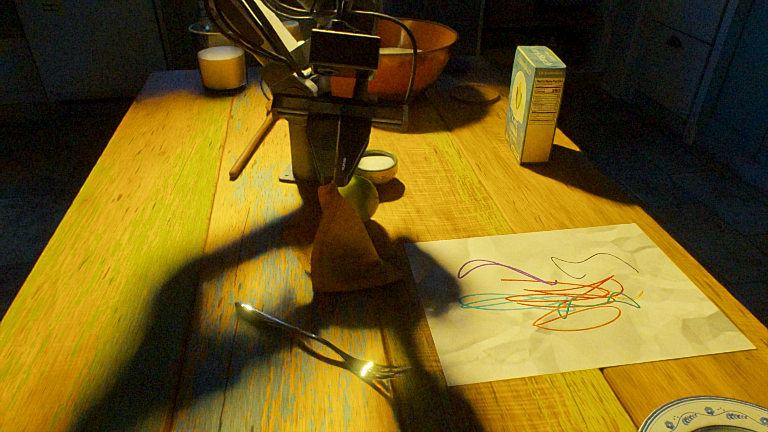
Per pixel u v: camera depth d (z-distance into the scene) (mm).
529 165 807
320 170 556
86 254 625
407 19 1082
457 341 511
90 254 625
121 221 682
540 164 805
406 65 902
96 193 739
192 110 985
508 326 527
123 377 476
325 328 526
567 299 559
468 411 446
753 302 1675
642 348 503
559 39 3498
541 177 776
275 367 485
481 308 548
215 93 1057
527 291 570
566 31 3431
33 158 2492
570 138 2666
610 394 460
